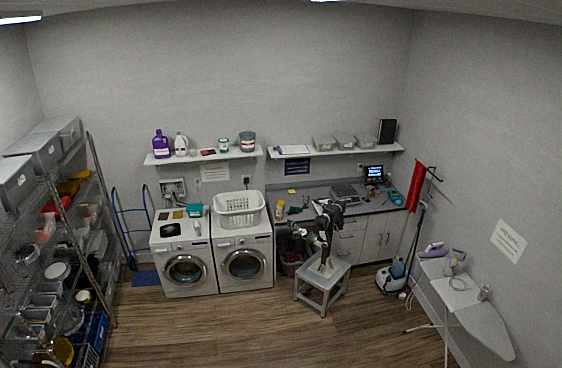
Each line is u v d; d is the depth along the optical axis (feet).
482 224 7.584
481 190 7.556
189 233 9.788
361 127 11.229
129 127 9.467
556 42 4.825
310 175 11.839
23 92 7.345
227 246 9.825
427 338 9.364
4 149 6.502
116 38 8.019
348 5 8.901
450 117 8.510
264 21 8.718
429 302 10.154
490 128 7.025
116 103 8.982
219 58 9.021
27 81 7.525
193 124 9.911
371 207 10.906
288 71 9.666
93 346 7.743
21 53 7.129
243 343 9.337
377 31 9.495
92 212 9.767
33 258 5.836
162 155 9.582
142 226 11.457
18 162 5.638
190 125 9.905
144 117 9.423
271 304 10.760
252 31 8.804
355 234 11.173
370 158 12.006
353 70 10.055
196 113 9.747
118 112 9.138
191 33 8.462
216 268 10.360
